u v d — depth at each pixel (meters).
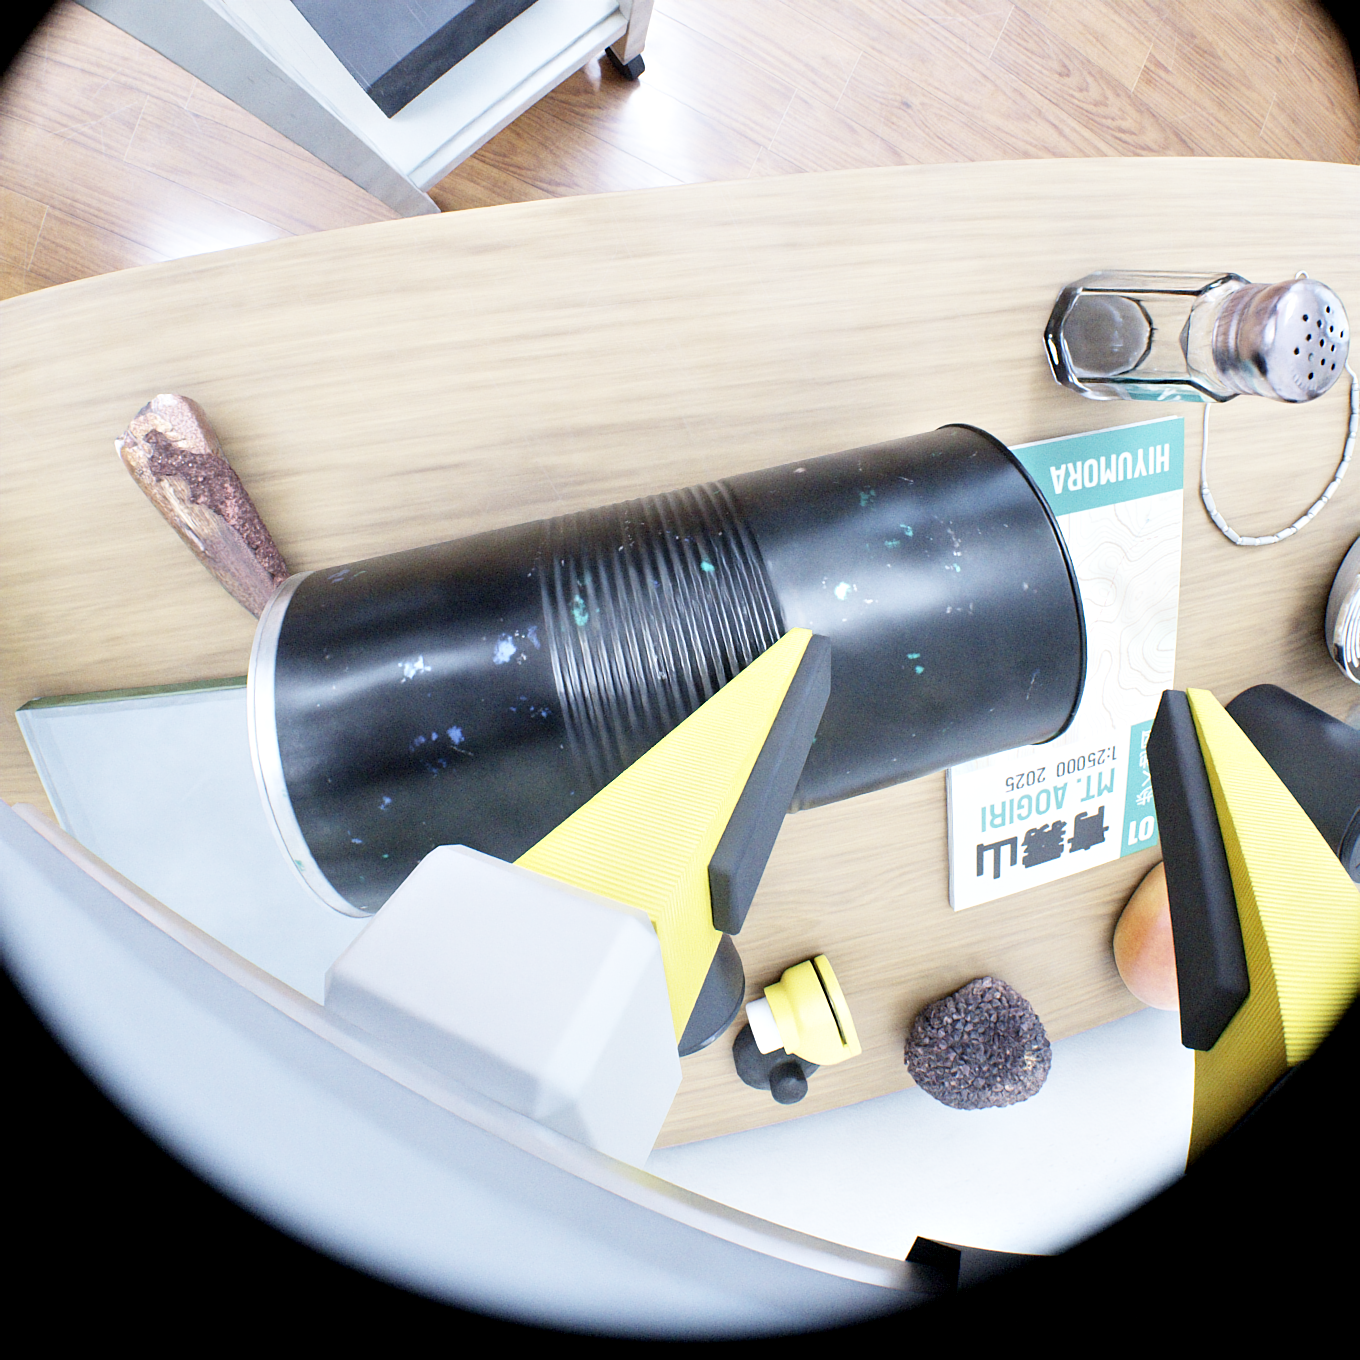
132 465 0.201
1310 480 0.291
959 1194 0.301
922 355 0.251
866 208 0.235
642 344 0.236
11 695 0.232
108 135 0.884
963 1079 0.289
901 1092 0.362
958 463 0.186
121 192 0.908
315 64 0.728
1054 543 0.171
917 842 0.305
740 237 0.232
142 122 0.889
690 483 0.250
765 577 0.169
